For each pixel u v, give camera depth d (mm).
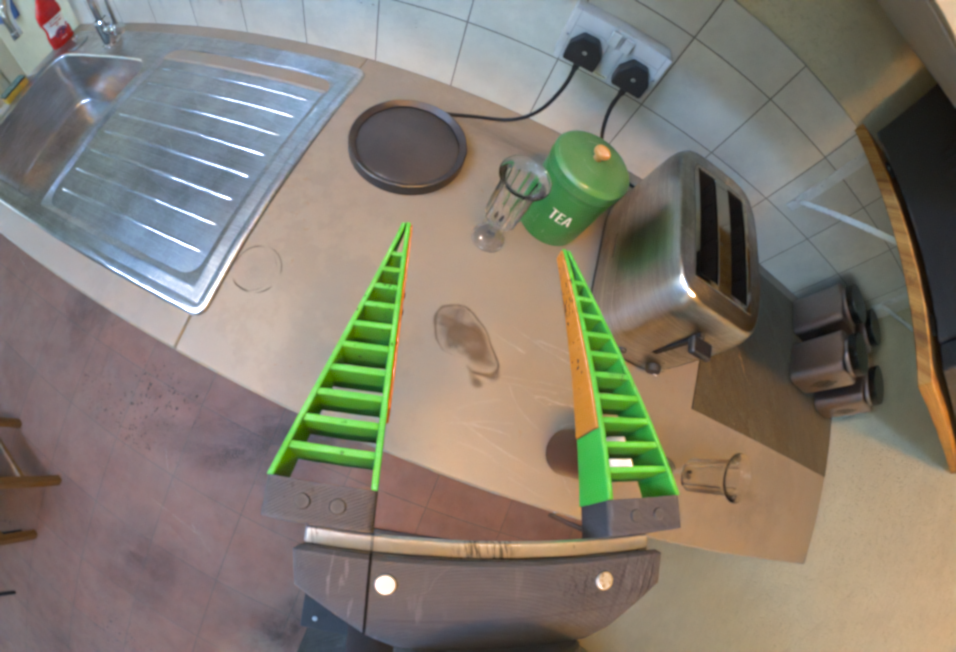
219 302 452
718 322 331
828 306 488
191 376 1264
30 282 1229
